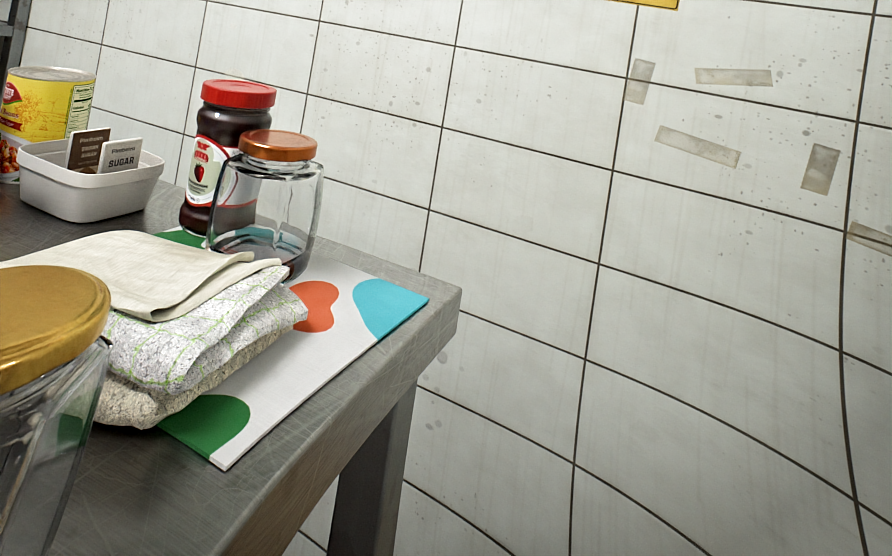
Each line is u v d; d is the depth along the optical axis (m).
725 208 0.939
